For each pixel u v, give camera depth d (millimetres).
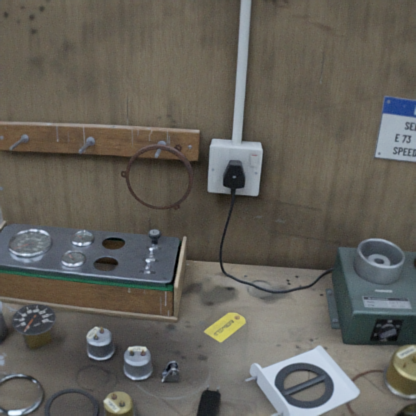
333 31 1013
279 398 898
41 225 1329
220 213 1262
